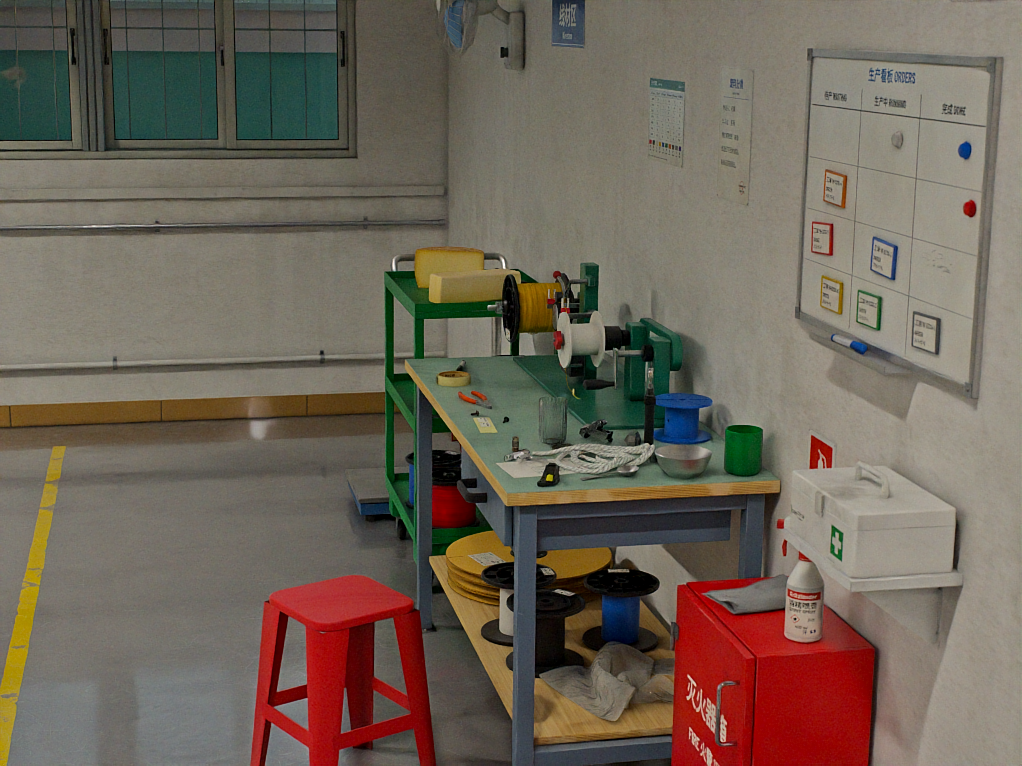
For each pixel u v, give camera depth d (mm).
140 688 4413
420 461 4749
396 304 7456
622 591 4073
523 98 5843
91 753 4020
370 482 6060
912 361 2879
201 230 7202
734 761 3102
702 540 3587
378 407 7528
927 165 2802
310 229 7303
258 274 7295
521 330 4586
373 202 7338
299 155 7275
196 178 7152
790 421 3475
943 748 2838
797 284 3374
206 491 6261
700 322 4027
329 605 3721
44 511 5980
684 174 4109
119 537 5693
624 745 3609
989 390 2638
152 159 7124
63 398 7225
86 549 5561
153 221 7151
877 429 3055
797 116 3381
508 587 4088
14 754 4009
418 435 4734
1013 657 2592
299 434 7139
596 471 3550
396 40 7212
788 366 3475
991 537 2648
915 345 2852
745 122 3672
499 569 4206
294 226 7250
